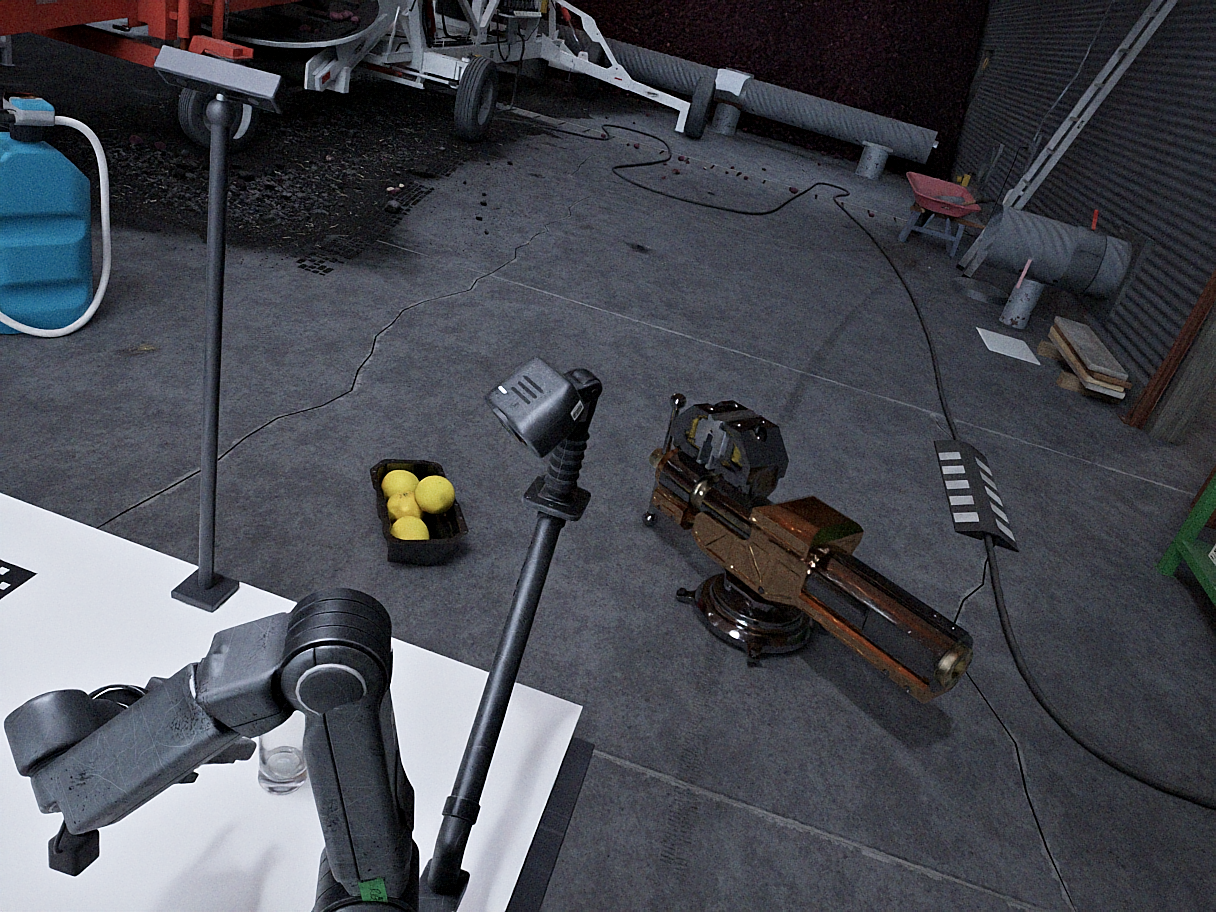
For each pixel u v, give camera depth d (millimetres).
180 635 1066
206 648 1058
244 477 2738
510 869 897
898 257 8055
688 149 10784
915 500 3708
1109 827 2276
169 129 6062
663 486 2834
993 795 2283
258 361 3423
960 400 4968
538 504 902
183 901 790
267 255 4427
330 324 3878
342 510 2708
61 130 5451
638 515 3087
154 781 503
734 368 4567
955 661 2125
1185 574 3695
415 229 5374
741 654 2552
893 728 2423
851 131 12215
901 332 5899
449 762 997
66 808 514
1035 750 2478
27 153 2920
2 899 753
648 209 7368
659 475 2864
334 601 508
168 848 830
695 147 11068
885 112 14490
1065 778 2404
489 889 872
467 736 1036
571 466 895
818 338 5350
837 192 10587
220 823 865
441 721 1046
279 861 846
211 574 1121
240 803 890
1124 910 2048
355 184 5926
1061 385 5653
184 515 2509
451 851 736
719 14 15366
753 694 2413
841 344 5354
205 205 4793
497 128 8985
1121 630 3168
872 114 12183
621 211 7058
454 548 2565
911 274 7554
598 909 1747
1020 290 6665
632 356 4381
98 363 3128
